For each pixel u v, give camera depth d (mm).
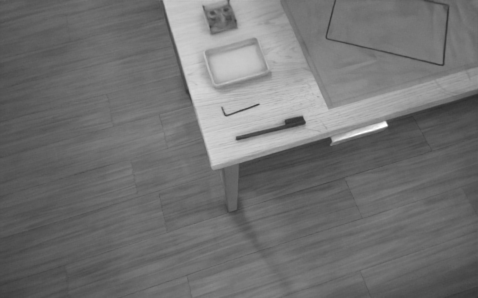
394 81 672
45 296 1358
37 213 1478
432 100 657
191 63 693
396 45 702
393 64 686
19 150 1585
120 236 1439
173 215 1468
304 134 633
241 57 694
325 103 657
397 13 732
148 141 1595
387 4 741
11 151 1583
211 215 1466
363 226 1446
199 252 1412
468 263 1390
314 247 1416
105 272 1389
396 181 1515
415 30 716
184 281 1373
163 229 1447
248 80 677
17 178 1536
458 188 1502
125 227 1453
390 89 665
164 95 1684
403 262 1393
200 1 751
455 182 1512
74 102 1674
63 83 1713
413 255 1403
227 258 1403
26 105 1670
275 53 700
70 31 1830
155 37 1812
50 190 1515
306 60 693
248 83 675
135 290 1363
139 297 1354
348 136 726
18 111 1659
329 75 678
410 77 675
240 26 726
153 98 1679
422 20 725
